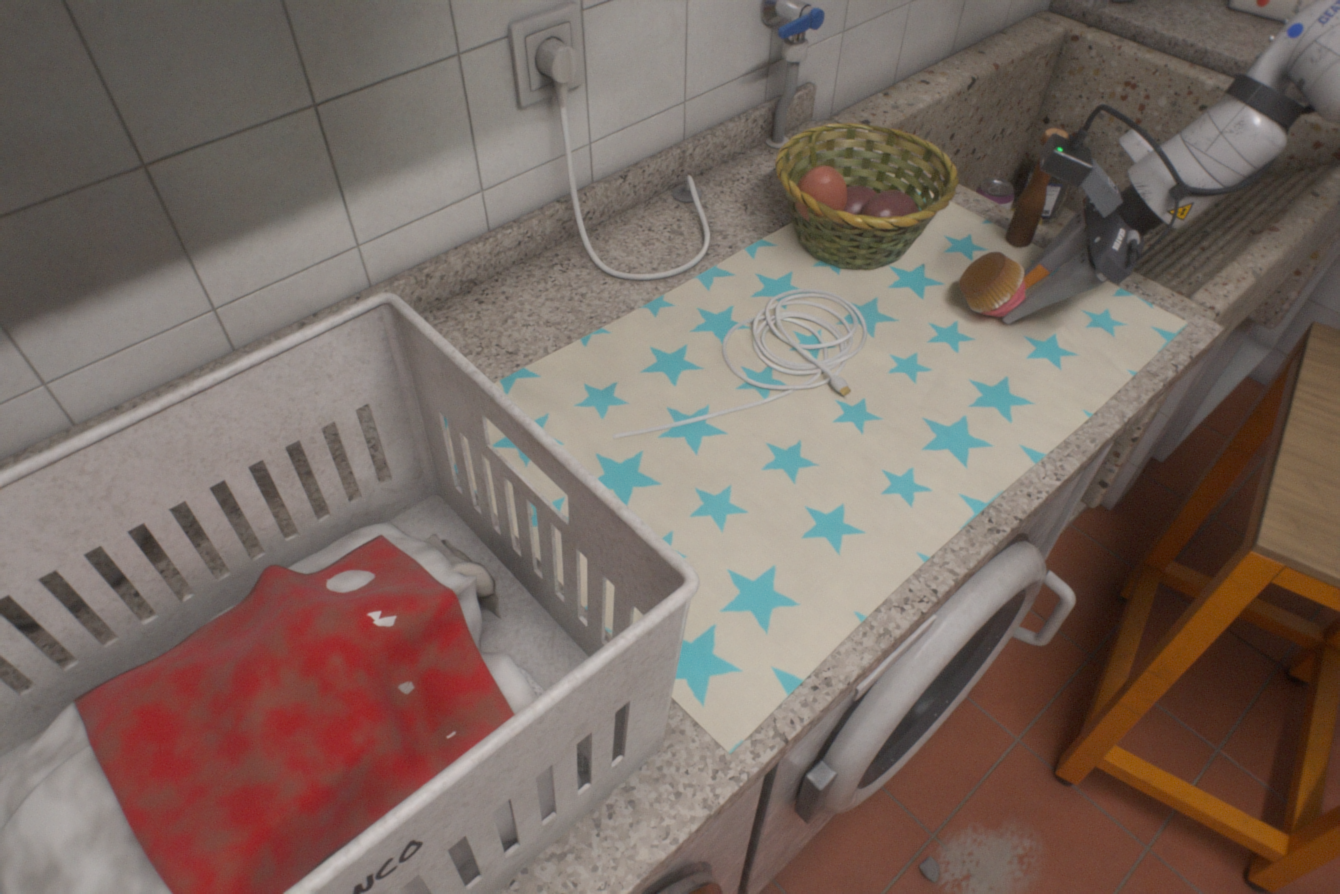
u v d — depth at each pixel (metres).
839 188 0.971
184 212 0.757
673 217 1.103
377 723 0.589
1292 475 1.078
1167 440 1.857
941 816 1.501
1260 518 1.044
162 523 0.630
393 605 0.620
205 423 0.611
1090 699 1.642
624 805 0.626
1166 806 1.514
